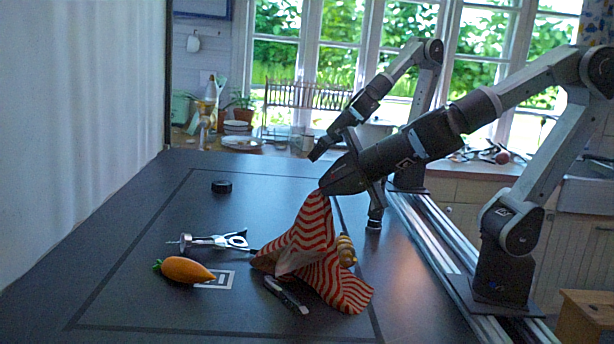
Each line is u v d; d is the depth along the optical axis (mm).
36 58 774
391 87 1223
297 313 746
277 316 733
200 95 2562
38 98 791
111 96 1133
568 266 2266
